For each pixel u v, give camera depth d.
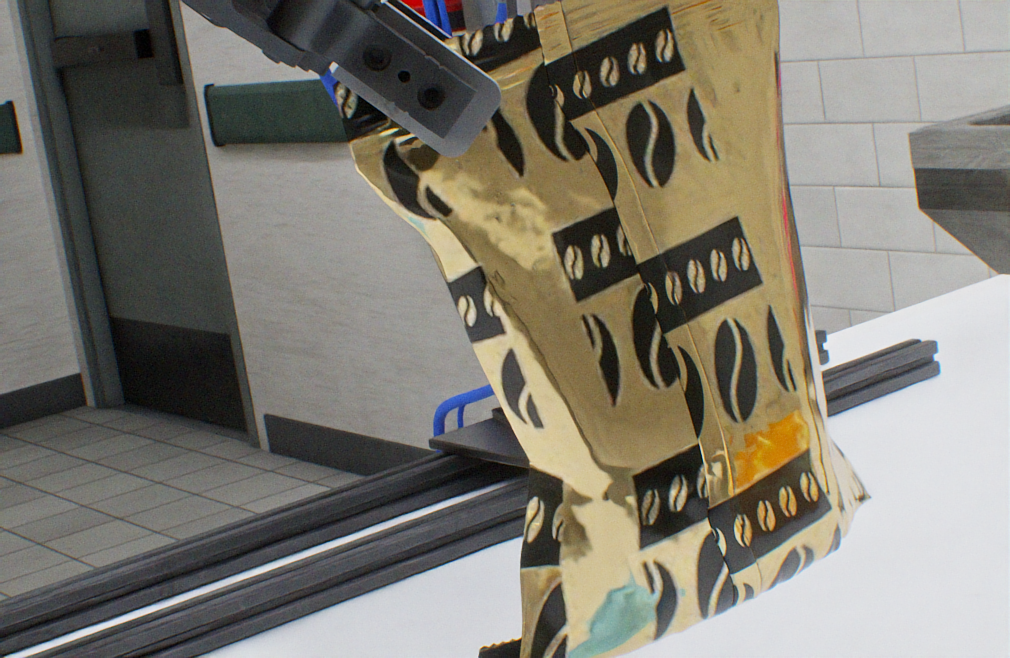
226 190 4.762
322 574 0.878
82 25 5.366
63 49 5.276
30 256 5.686
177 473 4.828
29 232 5.679
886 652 0.731
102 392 5.712
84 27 5.358
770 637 0.764
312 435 4.688
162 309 5.380
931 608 0.767
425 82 0.471
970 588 0.781
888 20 2.911
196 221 5.081
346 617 0.866
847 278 3.114
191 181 5.050
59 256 5.718
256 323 4.801
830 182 3.093
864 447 1.001
